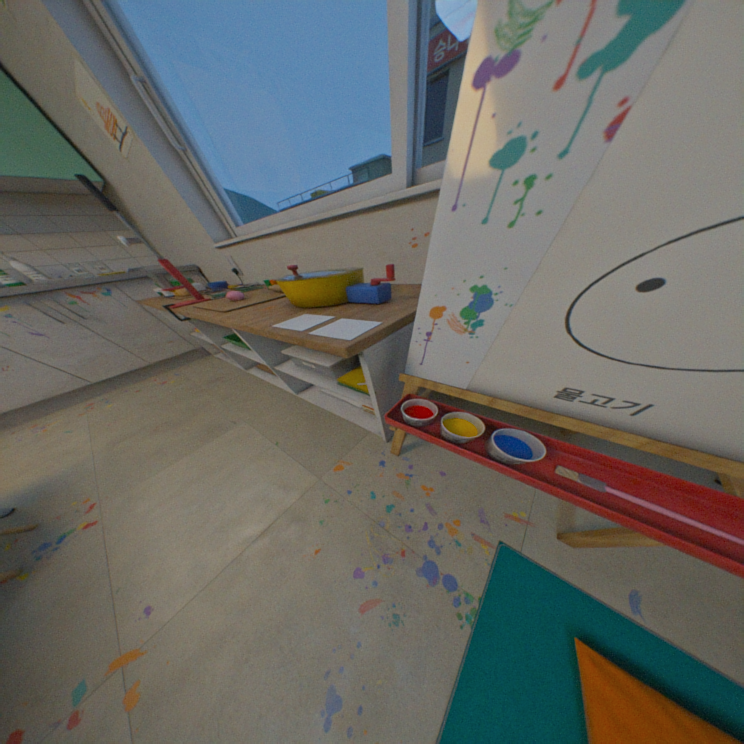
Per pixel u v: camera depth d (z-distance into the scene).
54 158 0.971
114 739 0.350
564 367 0.244
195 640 0.433
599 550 0.478
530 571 0.460
